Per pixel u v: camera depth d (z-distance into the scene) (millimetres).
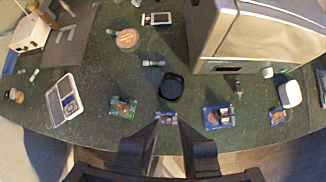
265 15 102
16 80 344
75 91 297
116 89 303
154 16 343
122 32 318
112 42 340
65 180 61
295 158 798
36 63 351
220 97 283
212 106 279
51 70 335
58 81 305
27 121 294
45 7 227
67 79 304
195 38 221
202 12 158
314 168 692
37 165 557
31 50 369
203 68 251
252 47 165
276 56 183
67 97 290
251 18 109
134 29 318
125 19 360
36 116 297
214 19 122
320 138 786
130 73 312
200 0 158
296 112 252
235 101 278
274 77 285
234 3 107
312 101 252
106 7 385
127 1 384
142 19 341
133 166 83
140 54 324
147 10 365
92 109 294
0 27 325
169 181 72
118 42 311
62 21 376
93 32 357
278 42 142
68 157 903
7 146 365
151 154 127
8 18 364
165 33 336
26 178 425
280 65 219
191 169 92
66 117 277
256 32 130
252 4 106
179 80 288
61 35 355
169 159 809
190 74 302
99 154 976
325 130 795
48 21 260
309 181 655
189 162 117
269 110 264
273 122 252
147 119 281
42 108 303
